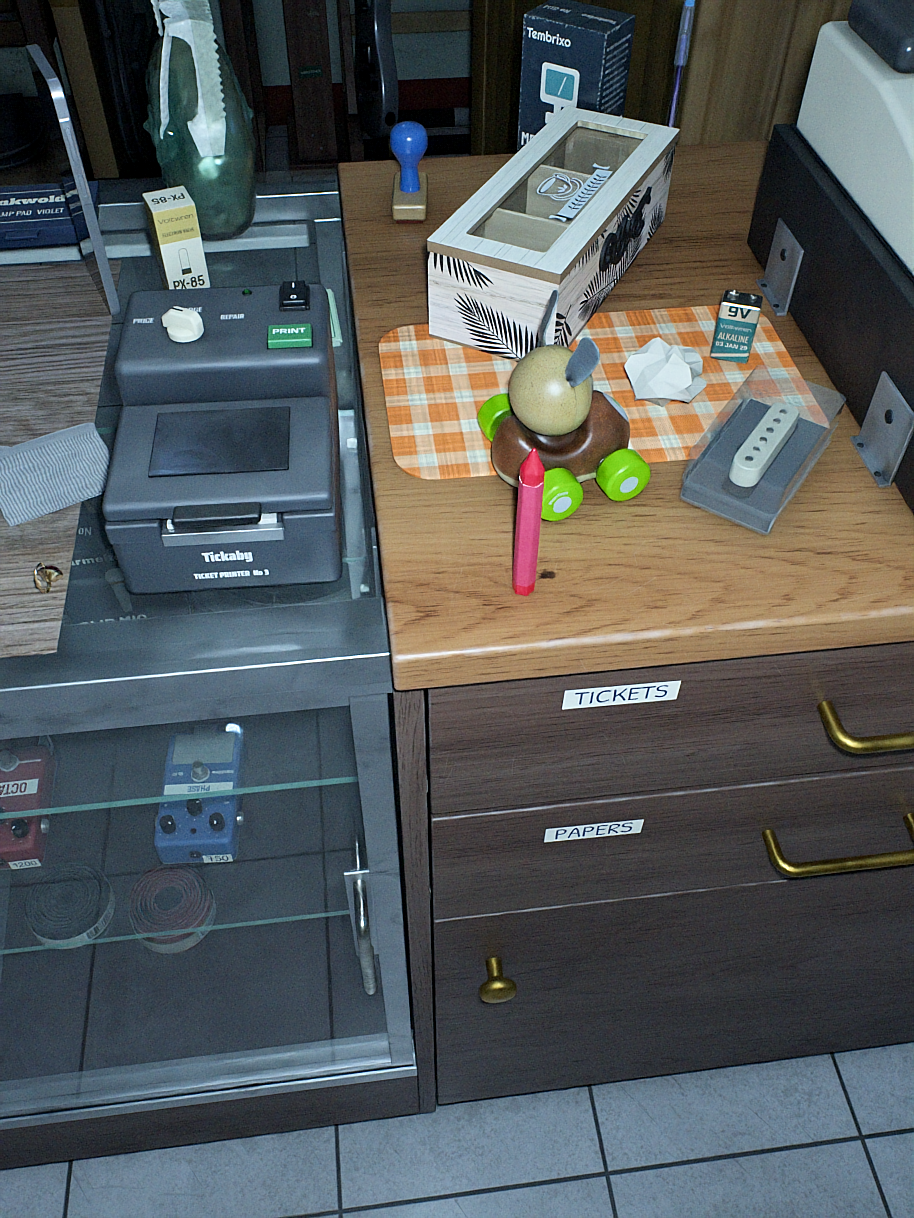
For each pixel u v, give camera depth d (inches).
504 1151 47.78
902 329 24.08
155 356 22.49
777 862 29.71
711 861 31.38
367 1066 41.05
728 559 23.57
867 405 26.01
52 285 31.00
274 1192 46.59
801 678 24.91
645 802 28.29
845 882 33.69
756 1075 50.08
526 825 28.39
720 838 30.37
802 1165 47.48
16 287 30.91
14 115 104.73
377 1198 46.47
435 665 21.89
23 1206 46.16
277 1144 47.91
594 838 29.41
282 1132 48.25
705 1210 46.23
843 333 26.91
